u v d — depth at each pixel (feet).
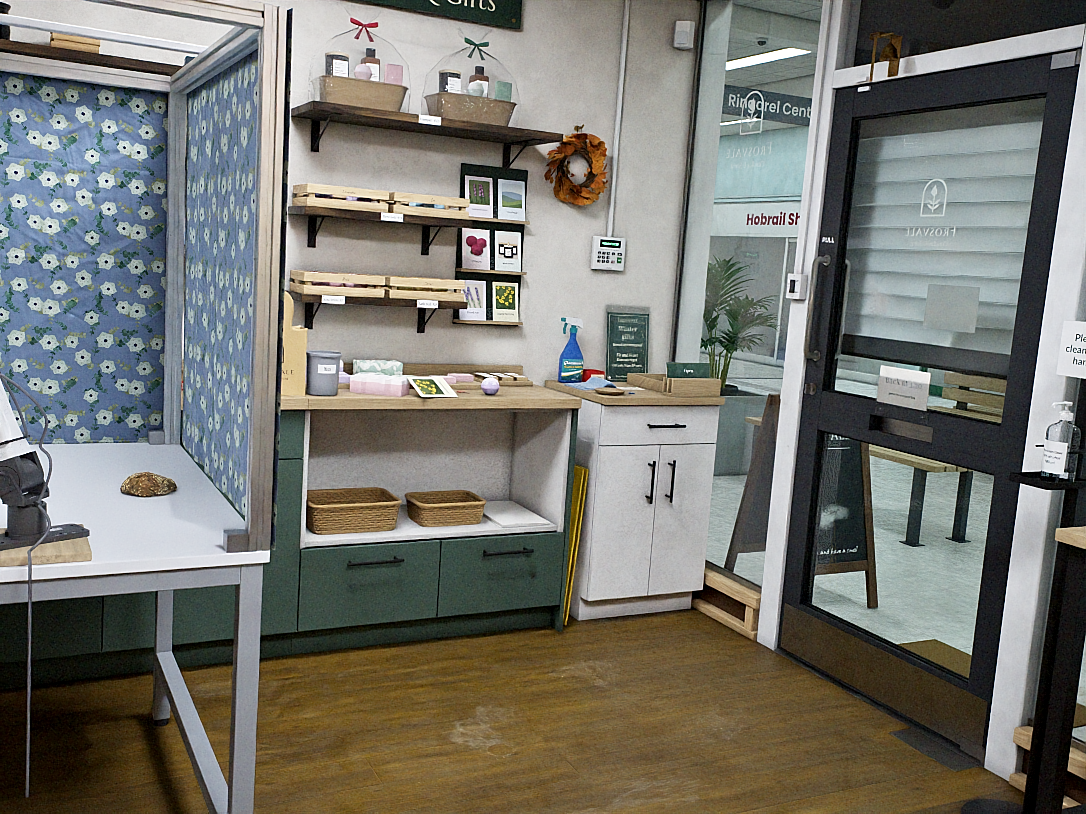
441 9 12.822
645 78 14.365
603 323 14.665
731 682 11.940
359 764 9.474
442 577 12.313
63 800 8.599
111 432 9.538
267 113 6.143
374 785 9.126
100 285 9.319
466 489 13.980
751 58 41.046
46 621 10.433
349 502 12.704
